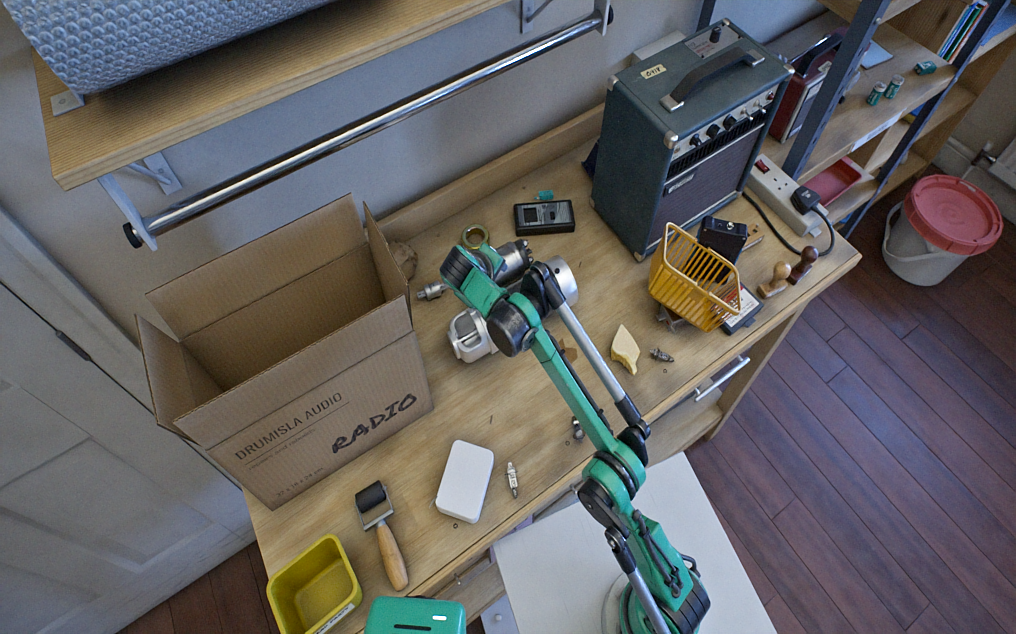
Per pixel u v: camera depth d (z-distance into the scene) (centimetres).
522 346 61.0
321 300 90.6
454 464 91.9
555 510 120.1
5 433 97.7
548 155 129.1
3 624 131.6
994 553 170.4
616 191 111.2
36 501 112.6
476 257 71.4
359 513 88.7
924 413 193.8
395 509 91.1
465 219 122.6
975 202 210.6
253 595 168.3
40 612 136.8
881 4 95.7
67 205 79.3
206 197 69.0
